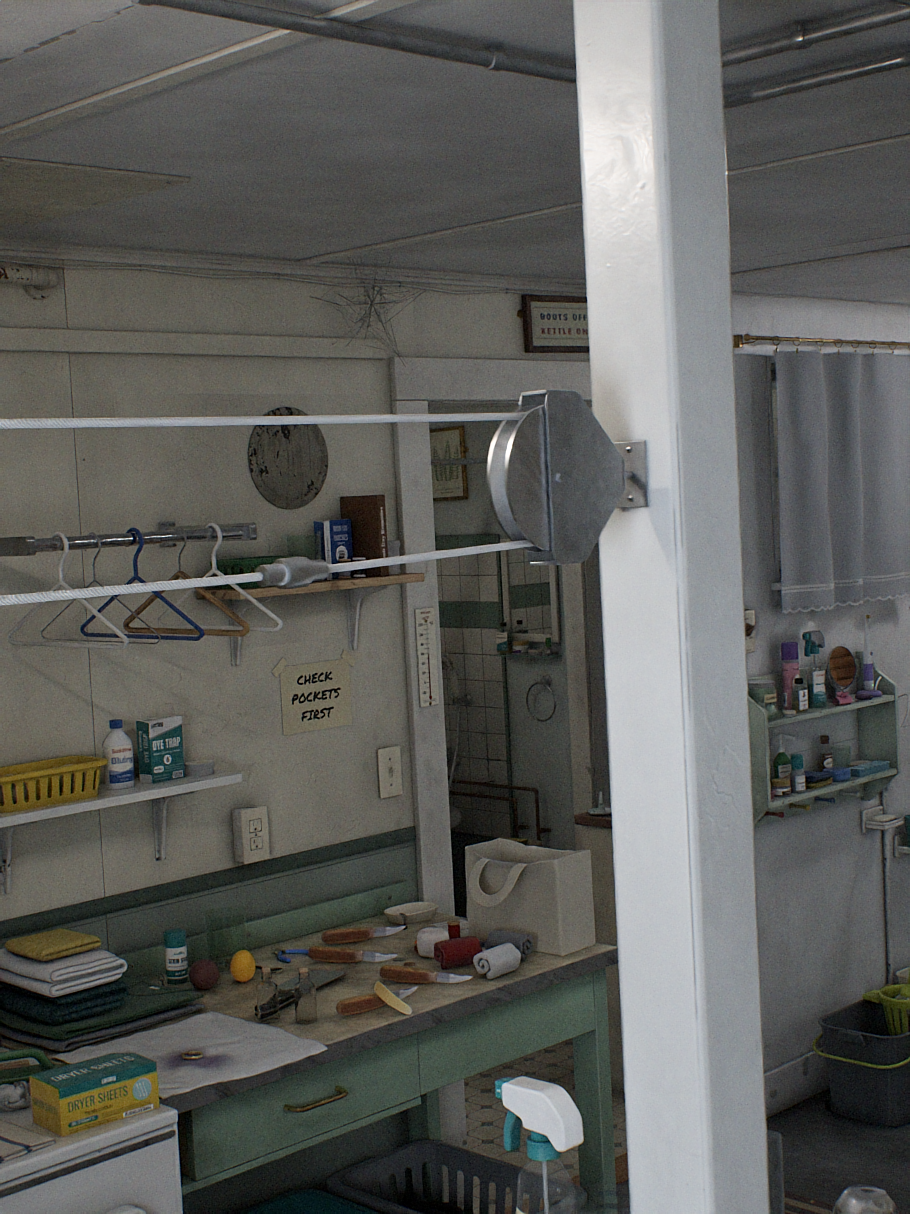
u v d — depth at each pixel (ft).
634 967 5.399
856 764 17.797
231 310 12.331
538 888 11.973
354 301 12.924
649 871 5.325
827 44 7.151
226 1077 9.668
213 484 12.236
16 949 10.597
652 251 5.123
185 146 8.493
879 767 17.500
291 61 6.969
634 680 5.305
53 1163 8.555
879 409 17.634
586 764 22.443
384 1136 13.416
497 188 10.122
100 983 10.544
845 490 17.254
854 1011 17.307
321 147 8.689
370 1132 13.316
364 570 12.754
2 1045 10.530
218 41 6.613
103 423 3.812
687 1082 5.287
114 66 6.902
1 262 11.070
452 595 23.973
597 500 5.035
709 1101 5.269
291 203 10.262
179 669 12.049
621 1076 17.737
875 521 17.671
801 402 16.703
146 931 11.880
